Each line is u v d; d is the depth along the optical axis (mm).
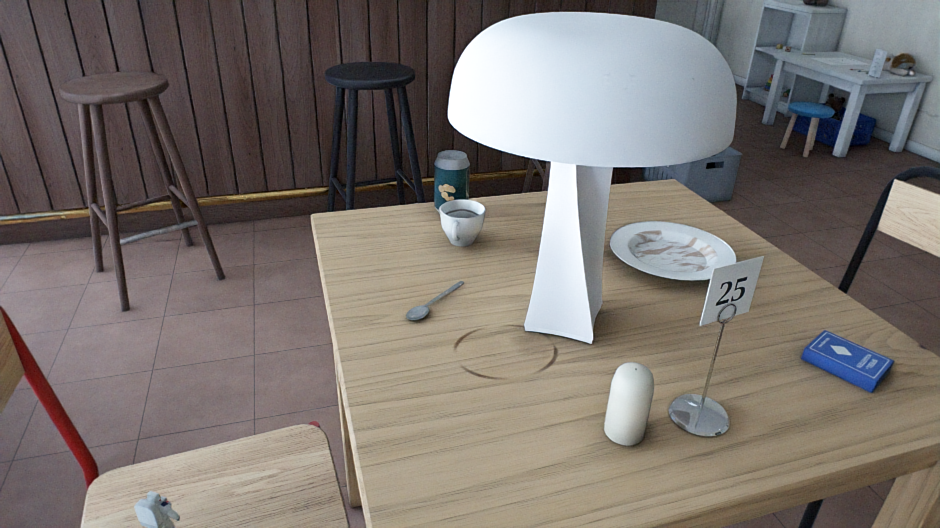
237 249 2629
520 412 749
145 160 2602
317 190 2739
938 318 2313
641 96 607
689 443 711
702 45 672
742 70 5404
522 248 1110
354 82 2170
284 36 2536
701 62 644
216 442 1689
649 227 1156
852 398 785
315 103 2708
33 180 2511
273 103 2645
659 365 833
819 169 3665
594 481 660
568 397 774
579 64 616
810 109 3748
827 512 1540
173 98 2523
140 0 2331
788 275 1052
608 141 615
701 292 997
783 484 662
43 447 1652
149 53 2433
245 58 2532
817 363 836
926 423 748
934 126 3845
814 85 4554
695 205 1295
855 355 831
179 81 2500
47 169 2507
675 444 710
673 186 1381
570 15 754
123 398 1826
